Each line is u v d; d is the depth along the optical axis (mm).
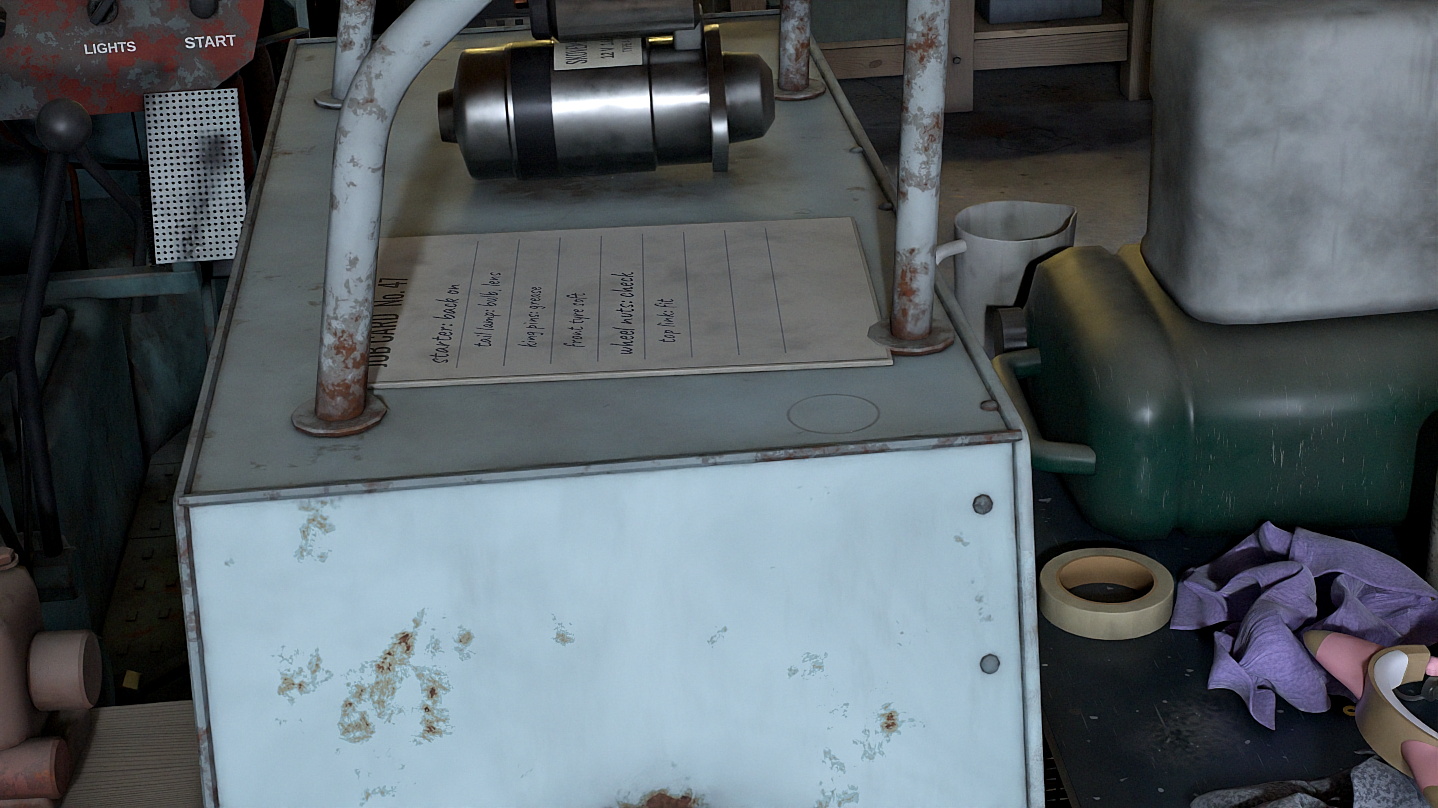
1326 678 1635
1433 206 1793
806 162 1599
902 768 1202
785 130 1668
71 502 2186
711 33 1541
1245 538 1838
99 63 2347
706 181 1569
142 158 2540
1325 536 1792
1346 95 1738
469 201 1548
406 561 1160
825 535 1178
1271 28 1717
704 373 1267
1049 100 5691
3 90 2349
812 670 1189
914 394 1232
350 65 1754
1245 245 1791
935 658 1194
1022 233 2247
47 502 1711
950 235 4836
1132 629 1734
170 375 2639
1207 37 1735
